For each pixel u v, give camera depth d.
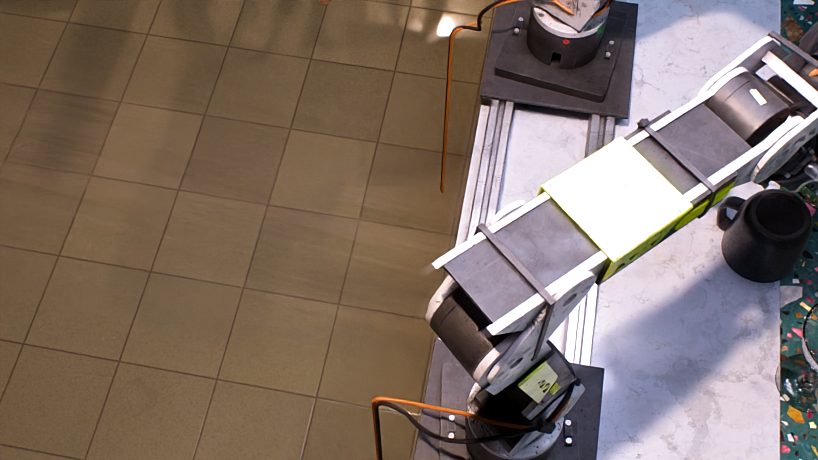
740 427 1.056
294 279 2.001
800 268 1.146
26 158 2.145
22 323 1.956
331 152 2.150
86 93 2.229
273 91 2.231
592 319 1.085
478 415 0.935
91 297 1.983
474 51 2.285
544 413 0.870
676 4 1.343
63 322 1.957
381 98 2.221
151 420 1.859
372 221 2.067
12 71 2.260
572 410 1.013
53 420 1.860
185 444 1.836
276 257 2.026
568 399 0.859
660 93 1.271
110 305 1.974
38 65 2.268
